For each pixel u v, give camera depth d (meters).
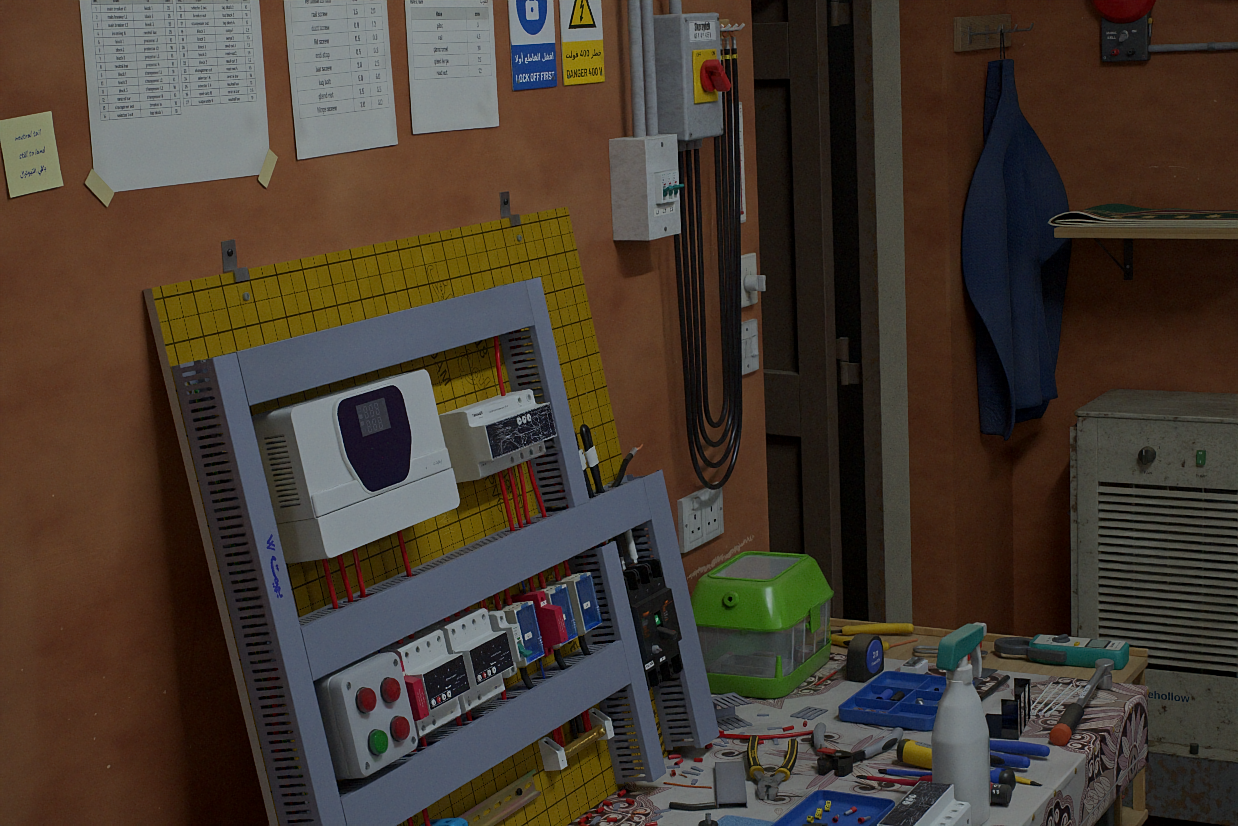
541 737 2.849
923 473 4.659
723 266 3.500
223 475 2.328
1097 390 4.846
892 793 2.939
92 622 2.288
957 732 2.767
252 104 2.480
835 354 4.731
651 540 3.066
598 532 2.929
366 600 2.471
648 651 2.983
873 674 3.446
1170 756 4.543
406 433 2.556
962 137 4.577
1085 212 4.473
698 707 3.097
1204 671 4.829
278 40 2.519
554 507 2.950
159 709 2.389
